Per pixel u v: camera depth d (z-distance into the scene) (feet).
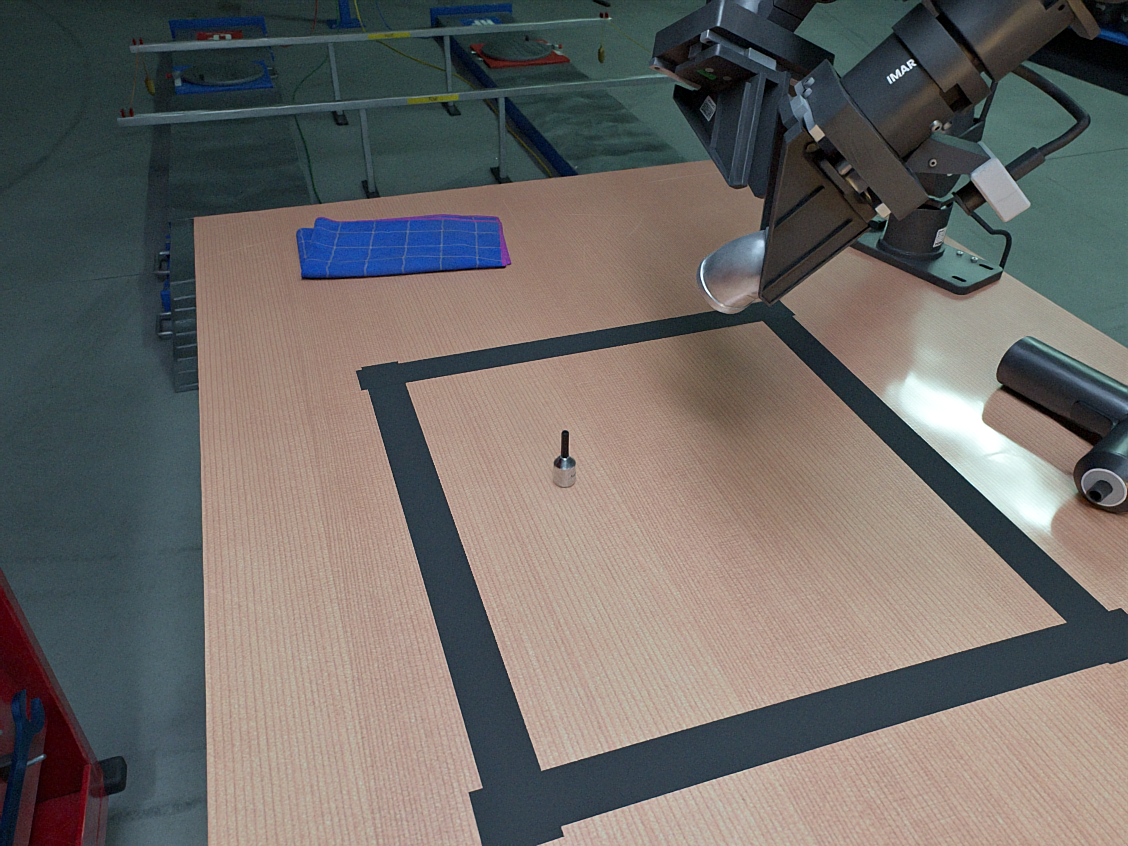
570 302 3.010
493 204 3.657
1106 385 2.375
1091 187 10.003
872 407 2.544
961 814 1.569
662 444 2.393
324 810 1.554
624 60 13.958
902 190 1.548
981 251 8.684
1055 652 1.855
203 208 8.643
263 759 1.631
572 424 2.458
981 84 1.515
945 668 1.816
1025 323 2.938
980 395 2.601
